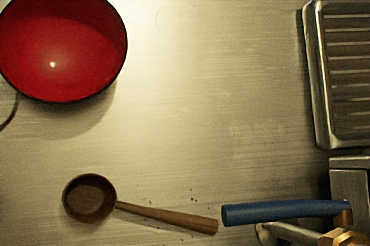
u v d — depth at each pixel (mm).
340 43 598
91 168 579
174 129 595
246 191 601
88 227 574
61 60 571
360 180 519
